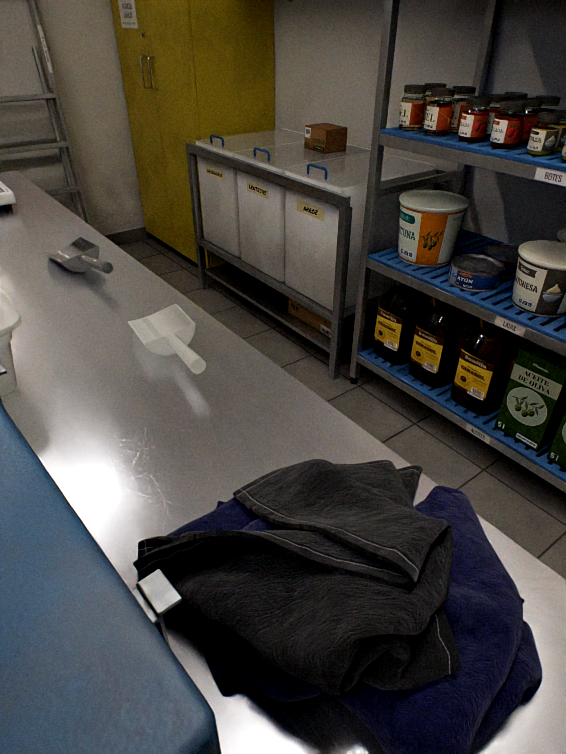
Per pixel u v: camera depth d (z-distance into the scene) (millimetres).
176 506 487
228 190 2322
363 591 327
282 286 2212
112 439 564
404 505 427
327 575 348
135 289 872
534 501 1613
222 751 325
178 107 2536
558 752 325
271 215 2125
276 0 2408
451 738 301
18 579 221
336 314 1969
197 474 521
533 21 1584
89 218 2976
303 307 2265
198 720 177
